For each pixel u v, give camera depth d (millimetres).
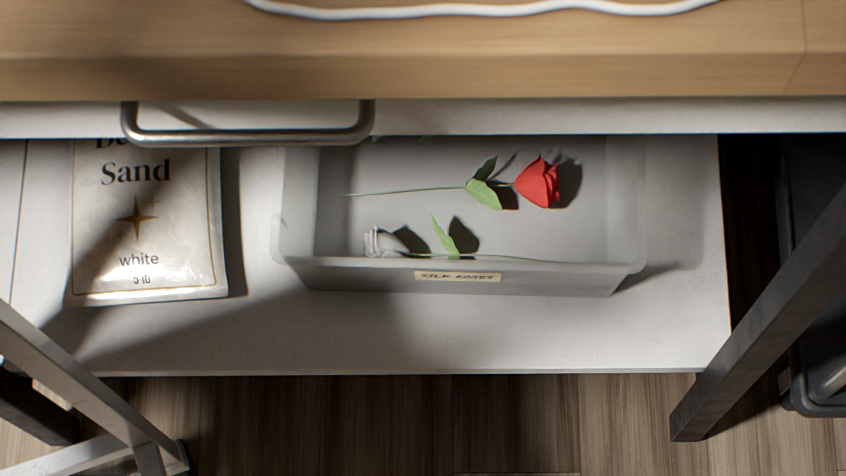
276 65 460
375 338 1141
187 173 1121
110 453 1108
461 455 1314
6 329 762
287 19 456
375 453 1315
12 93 480
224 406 1331
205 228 1117
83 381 912
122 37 454
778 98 564
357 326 1144
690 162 1191
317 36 454
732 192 1401
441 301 1151
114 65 459
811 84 477
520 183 1138
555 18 456
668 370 1141
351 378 1339
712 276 1157
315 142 542
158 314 1148
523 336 1140
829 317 1161
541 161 1127
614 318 1145
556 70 465
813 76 471
